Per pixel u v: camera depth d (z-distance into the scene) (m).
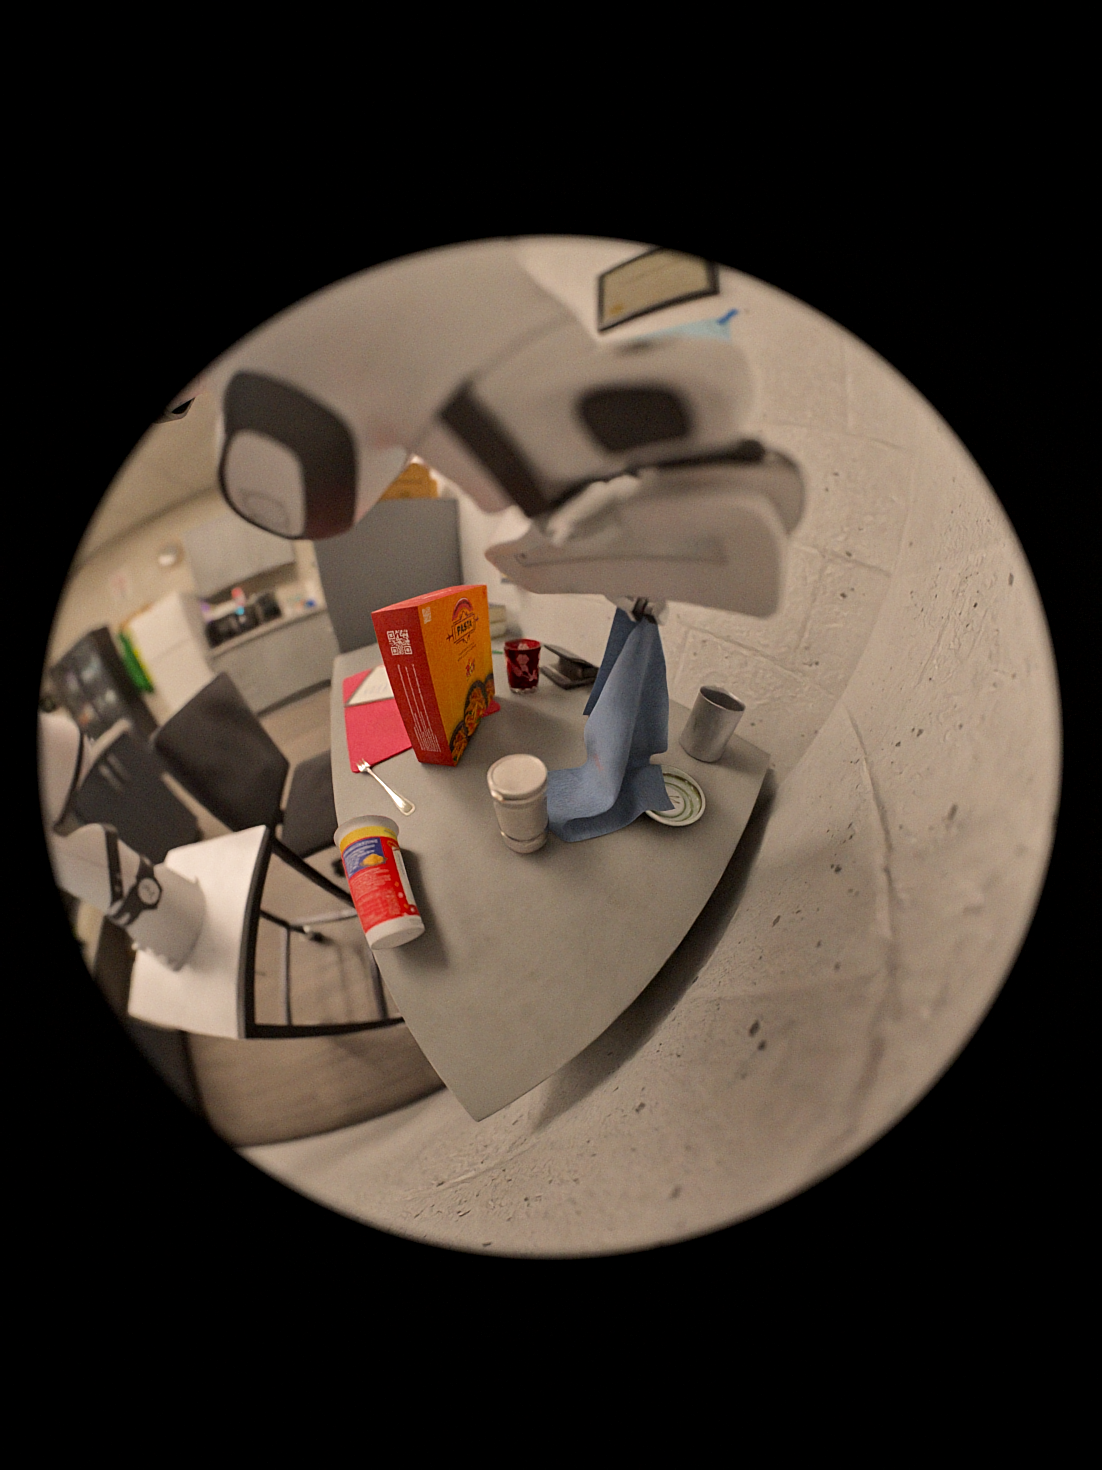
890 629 0.123
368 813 0.271
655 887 0.219
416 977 0.146
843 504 0.119
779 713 0.350
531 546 0.124
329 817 0.547
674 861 0.240
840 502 0.121
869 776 0.115
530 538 0.120
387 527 0.664
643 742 0.309
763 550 0.062
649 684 0.242
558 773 0.337
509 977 0.156
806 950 0.082
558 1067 0.100
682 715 0.470
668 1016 0.152
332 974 0.506
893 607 0.116
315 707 1.892
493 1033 0.119
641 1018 0.186
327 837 0.509
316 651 1.840
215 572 0.815
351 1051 0.321
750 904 0.207
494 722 0.428
